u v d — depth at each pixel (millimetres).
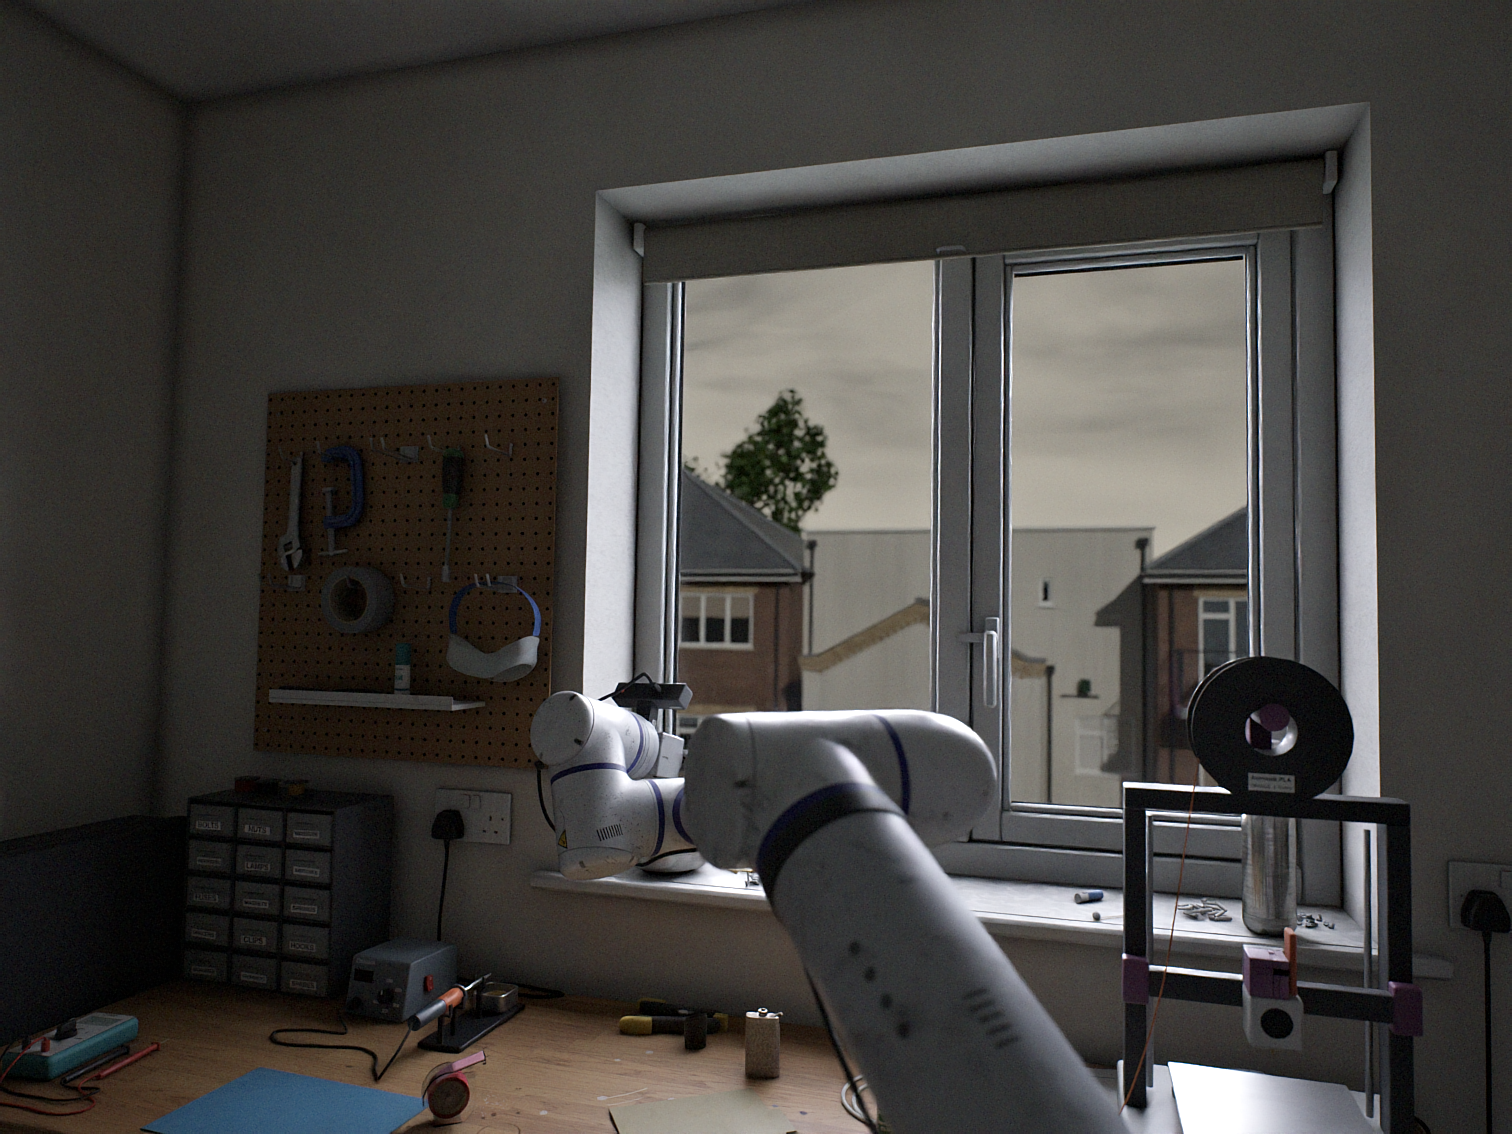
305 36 1793
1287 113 1460
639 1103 1296
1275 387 1637
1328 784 1088
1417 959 1325
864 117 1632
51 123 1766
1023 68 1564
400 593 1802
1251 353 1660
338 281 1906
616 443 1843
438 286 1843
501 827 1737
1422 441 1382
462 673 1758
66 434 1793
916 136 1606
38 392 1744
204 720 1939
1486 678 1346
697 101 1717
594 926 1689
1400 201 1406
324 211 1924
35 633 1740
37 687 1743
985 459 1761
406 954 1595
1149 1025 1220
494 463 1763
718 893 1598
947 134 1592
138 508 1931
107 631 1869
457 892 1765
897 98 1618
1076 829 1686
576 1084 1346
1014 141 1561
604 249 1794
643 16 1717
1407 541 1381
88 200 1832
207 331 1988
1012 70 1568
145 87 1945
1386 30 1423
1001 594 1744
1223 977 1139
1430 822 1356
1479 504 1359
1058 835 1694
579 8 1698
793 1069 1402
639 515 1928
